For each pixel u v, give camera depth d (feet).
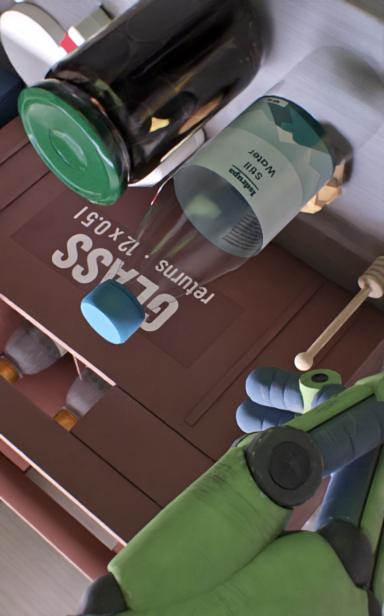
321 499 2.916
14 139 2.597
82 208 2.444
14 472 3.036
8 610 2.986
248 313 2.240
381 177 1.893
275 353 2.174
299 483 0.726
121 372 2.156
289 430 0.736
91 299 1.453
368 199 1.975
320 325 2.215
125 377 2.148
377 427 0.772
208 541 0.673
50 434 2.070
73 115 1.577
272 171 1.542
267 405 1.013
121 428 2.073
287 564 0.681
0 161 2.544
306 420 0.763
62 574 3.049
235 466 0.724
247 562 0.679
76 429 2.075
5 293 2.295
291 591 0.669
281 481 0.721
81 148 1.651
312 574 0.682
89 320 1.512
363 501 0.759
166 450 2.040
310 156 1.586
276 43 1.829
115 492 1.987
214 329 2.216
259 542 0.689
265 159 1.542
